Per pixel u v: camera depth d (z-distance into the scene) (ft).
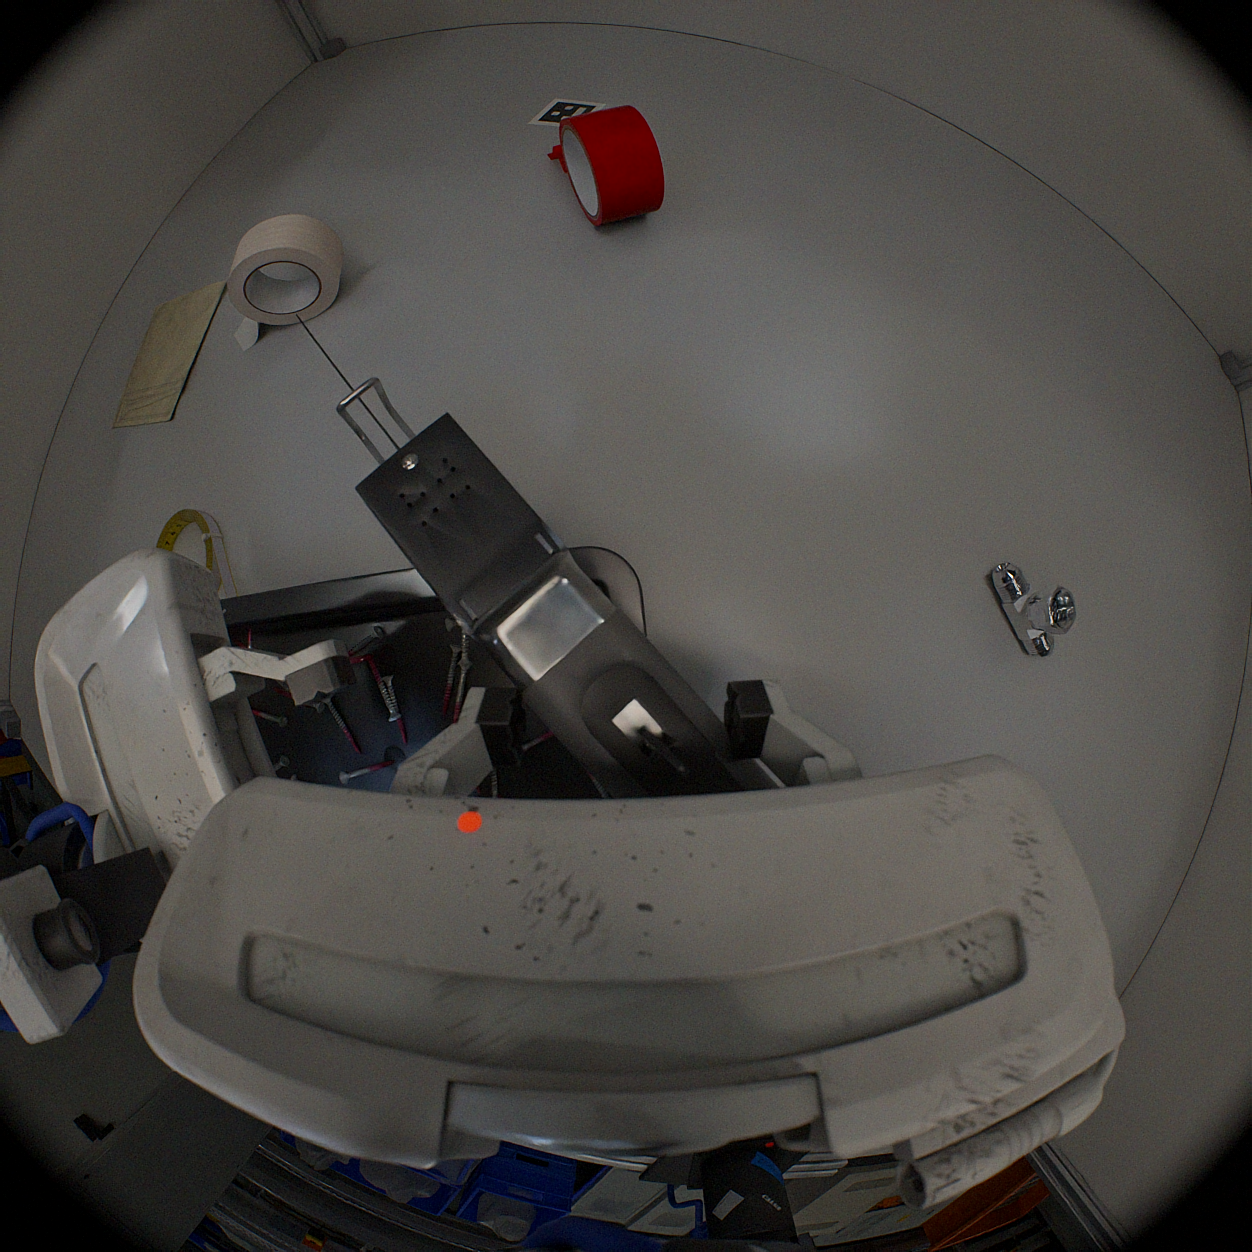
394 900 0.230
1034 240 0.868
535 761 0.817
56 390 0.870
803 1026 0.173
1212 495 0.831
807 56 0.873
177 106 0.590
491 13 0.876
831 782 0.306
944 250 0.873
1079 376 0.856
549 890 0.244
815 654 0.860
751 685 0.437
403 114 0.926
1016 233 0.870
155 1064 1.167
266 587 0.889
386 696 0.792
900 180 0.881
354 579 0.693
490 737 0.412
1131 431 0.848
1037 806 0.249
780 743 0.398
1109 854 0.821
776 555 0.866
